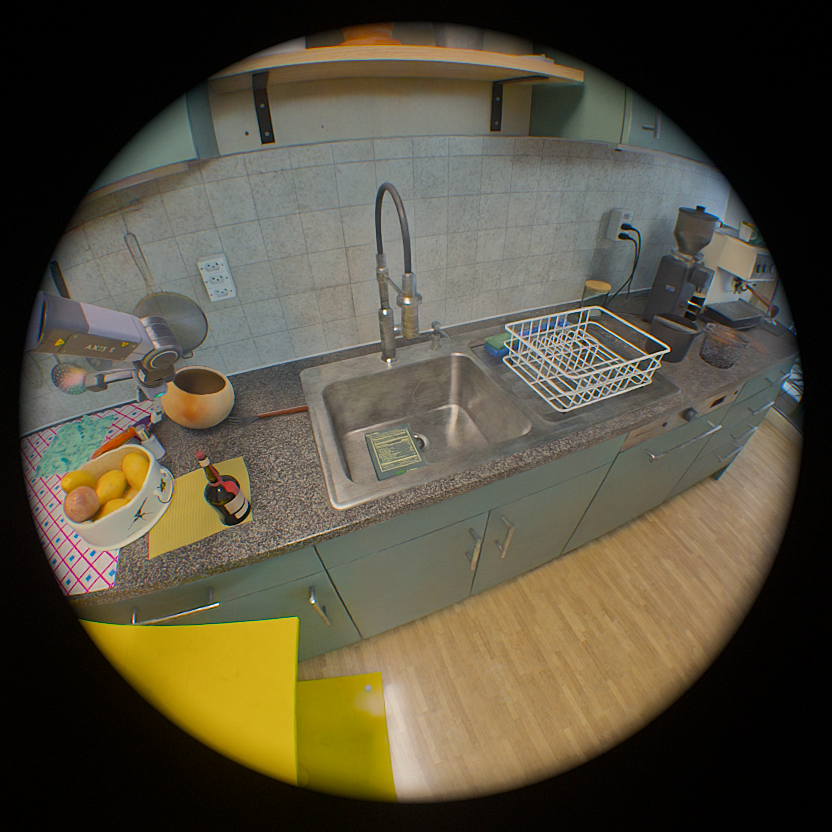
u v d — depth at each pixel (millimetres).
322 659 1174
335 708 1041
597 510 1120
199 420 734
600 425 768
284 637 494
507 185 922
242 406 867
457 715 1027
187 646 476
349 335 1045
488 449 723
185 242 735
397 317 1066
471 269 1053
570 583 1351
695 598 1241
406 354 1025
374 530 682
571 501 973
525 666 1132
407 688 1098
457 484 660
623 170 1003
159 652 464
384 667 1152
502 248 1044
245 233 774
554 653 1156
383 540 720
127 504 551
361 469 939
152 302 731
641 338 1066
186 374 804
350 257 903
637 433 860
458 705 1051
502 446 728
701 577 1304
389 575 840
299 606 782
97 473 647
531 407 831
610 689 1040
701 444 1158
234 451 747
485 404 973
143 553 558
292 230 810
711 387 862
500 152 856
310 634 917
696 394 841
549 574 1387
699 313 1178
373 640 1224
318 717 1018
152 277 715
